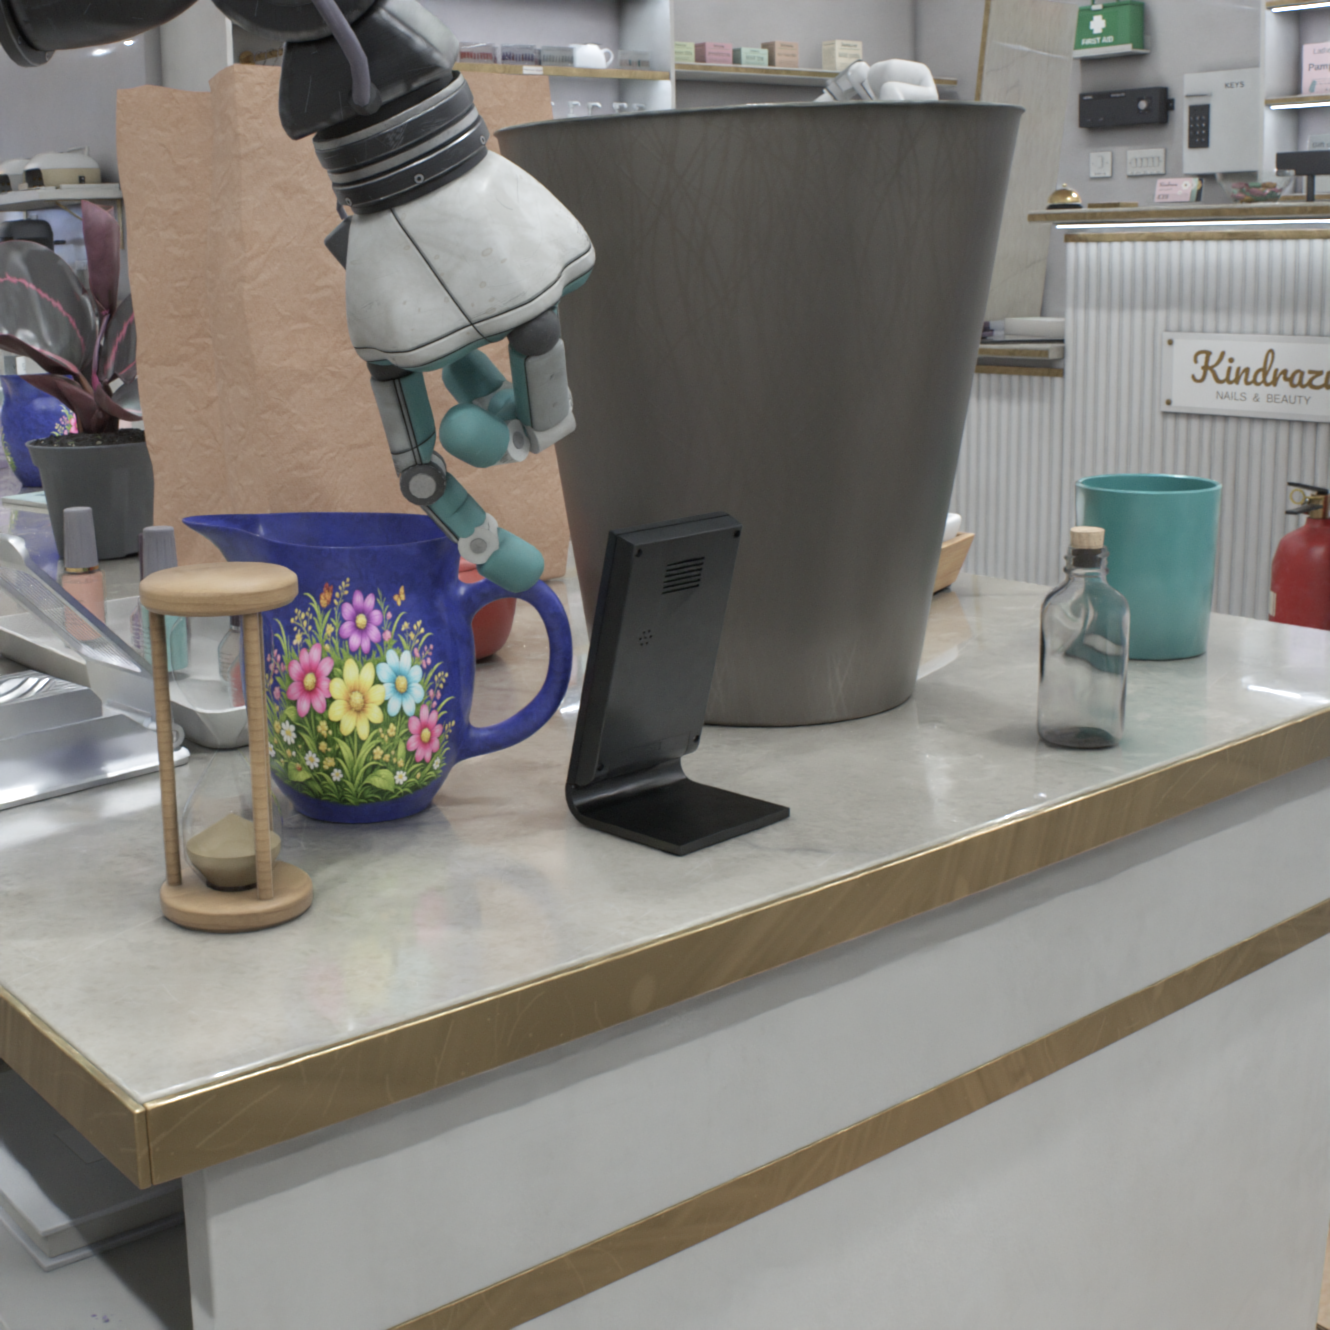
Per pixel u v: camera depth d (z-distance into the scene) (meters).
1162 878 0.844
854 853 0.668
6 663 1.051
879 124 0.772
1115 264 3.914
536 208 0.625
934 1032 0.755
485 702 0.918
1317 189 5.158
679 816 0.707
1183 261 3.771
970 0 6.306
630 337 0.833
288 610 0.705
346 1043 0.527
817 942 0.641
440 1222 0.609
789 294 0.794
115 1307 0.782
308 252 1.091
